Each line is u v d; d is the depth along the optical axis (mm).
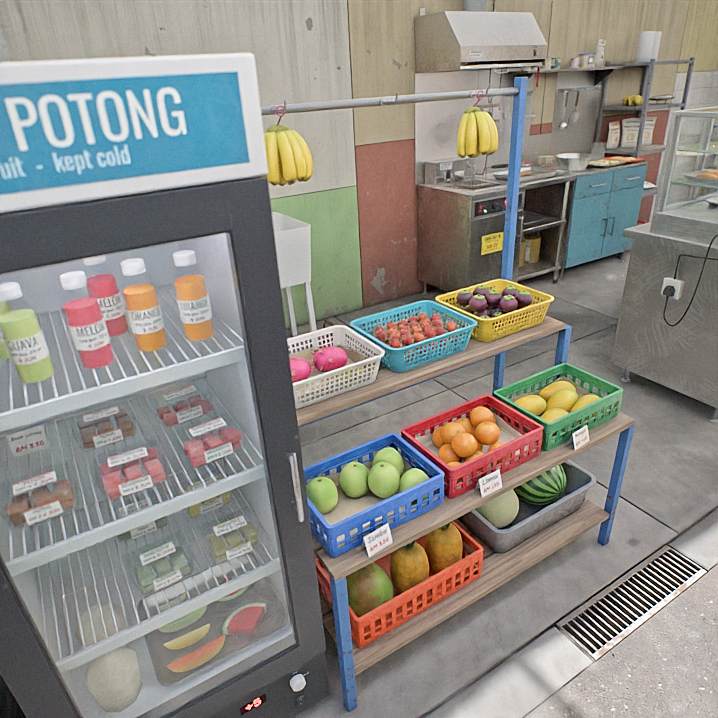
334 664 1660
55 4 2589
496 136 1695
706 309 2505
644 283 2735
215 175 816
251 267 902
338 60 3406
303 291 3903
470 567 1670
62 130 695
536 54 3601
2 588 884
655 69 4944
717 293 2443
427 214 4055
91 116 705
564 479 1912
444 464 1463
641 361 2875
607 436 1713
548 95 4400
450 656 1664
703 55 5224
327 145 3581
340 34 3351
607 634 1701
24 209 709
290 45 3223
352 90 3530
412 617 1606
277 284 938
